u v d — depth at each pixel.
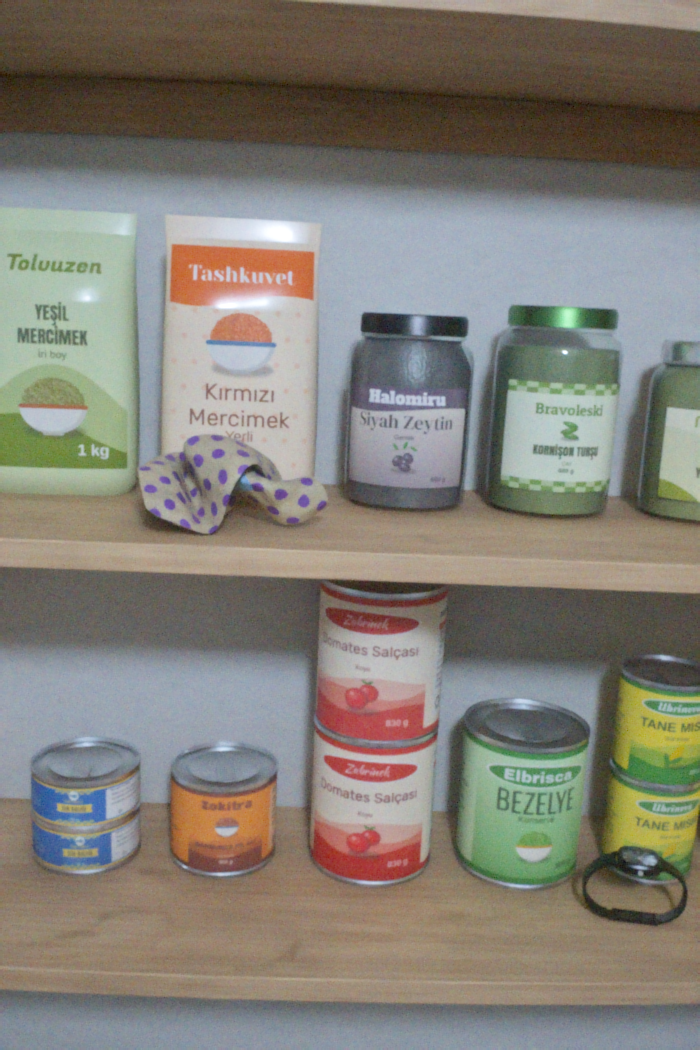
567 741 0.775
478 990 0.669
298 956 0.686
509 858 0.775
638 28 0.549
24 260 0.704
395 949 0.699
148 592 0.848
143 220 0.784
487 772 0.772
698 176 0.790
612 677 0.877
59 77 0.749
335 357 0.811
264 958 0.682
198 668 0.864
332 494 0.783
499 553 0.616
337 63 0.675
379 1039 0.949
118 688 0.866
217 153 0.775
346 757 0.757
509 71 0.673
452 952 0.698
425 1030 0.948
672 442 0.726
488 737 0.768
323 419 0.822
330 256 0.794
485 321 0.809
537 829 0.768
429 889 0.774
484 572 0.607
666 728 0.765
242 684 0.868
